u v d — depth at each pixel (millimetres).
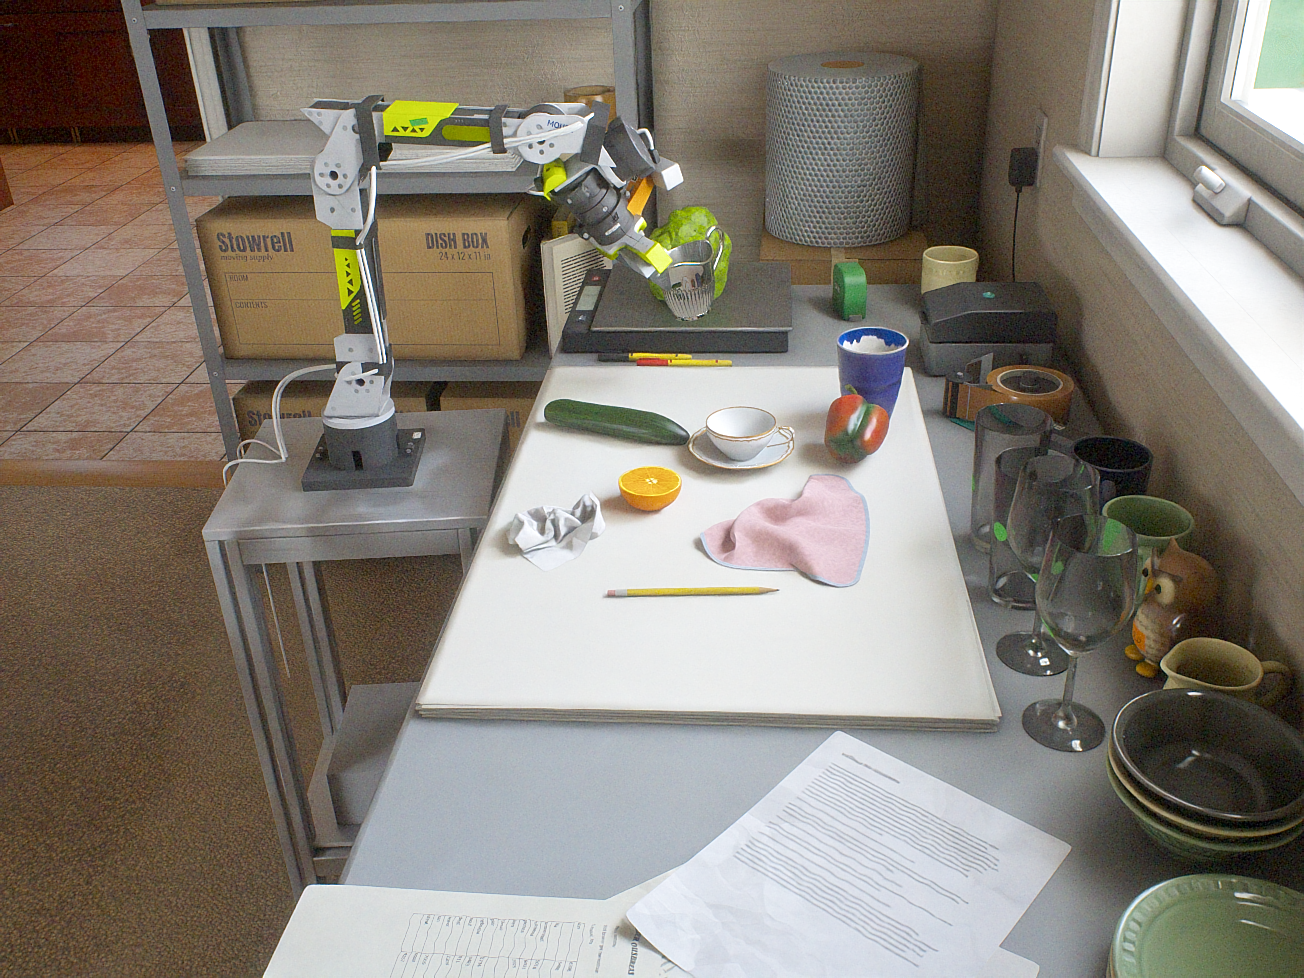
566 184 1404
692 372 1708
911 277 2198
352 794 1763
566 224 2444
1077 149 1667
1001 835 939
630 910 869
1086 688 1092
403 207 2368
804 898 889
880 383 1479
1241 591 1122
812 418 1565
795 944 852
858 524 1323
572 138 1370
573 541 1297
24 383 3690
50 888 1901
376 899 904
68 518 2941
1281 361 1018
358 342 1504
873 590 1214
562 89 2518
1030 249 2044
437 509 1504
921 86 2455
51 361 3840
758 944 854
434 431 1700
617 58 2093
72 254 4833
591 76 2501
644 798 988
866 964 836
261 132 2456
